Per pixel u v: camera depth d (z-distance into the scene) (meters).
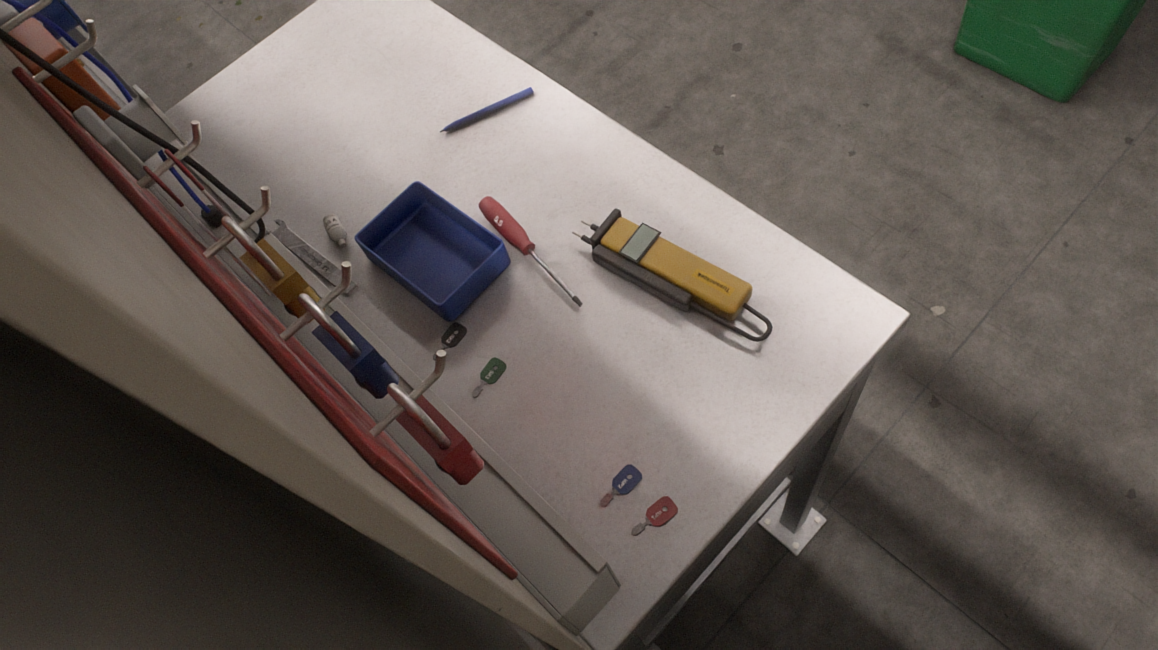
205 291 0.325
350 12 1.219
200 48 2.616
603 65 2.332
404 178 1.048
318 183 1.065
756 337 0.855
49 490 0.254
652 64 2.307
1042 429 1.670
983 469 1.648
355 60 1.167
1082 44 1.881
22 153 0.190
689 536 0.782
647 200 0.978
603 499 0.809
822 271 0.899
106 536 0.262
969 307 1.820
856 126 2.103
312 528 0.553
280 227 1.031
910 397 1.741
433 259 0.977
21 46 0.471
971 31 2.081
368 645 0.426
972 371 1.749
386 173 1.057
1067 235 1.871
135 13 2.750
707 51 2.302
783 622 1.564
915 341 1.800
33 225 0.127
